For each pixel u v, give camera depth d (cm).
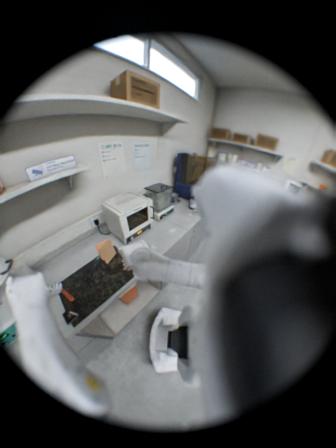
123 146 77.3
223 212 8.1
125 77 34.8
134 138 80.3
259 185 6.5
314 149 81.7
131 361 79.5
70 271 62.4
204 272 12.3
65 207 65.1
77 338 43.8
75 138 49.7
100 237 88.6
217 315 9.0
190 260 183.8
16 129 24.1
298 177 114.9
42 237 58.2
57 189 56.0
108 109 45.7
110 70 36.6
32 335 10.0
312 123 66.8
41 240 58.1
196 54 55.0
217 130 142.2
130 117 67.2
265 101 89.5
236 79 82.2
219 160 169.0
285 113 83.0
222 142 163.8
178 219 112.9
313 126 68.0
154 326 86.5
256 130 121.8
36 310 14.2
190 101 97.9
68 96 23.7
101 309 49.1
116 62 34.8
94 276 62.1
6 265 23.8
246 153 150.8
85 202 75.9
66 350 11.7
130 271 67.4
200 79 89.5
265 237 6.3
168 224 105.9
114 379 63.8
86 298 51.3
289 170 119.8
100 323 86.9
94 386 8.5
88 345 55.3
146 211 89.9
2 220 34.5
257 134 112.3
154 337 79.3
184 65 65.8
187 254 151.4
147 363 79.6
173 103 85.2
